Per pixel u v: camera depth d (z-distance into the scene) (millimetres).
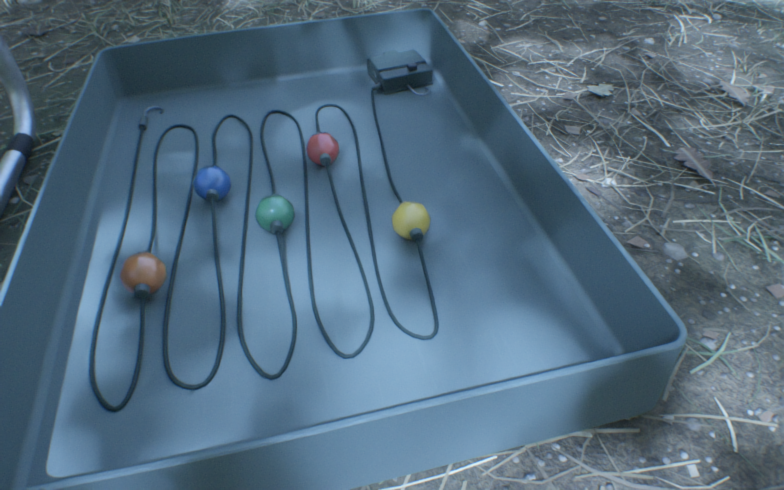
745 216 505
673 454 339
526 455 342
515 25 851
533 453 343
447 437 308
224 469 275
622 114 645
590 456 340
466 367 380
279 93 683
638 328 362
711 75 712
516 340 396
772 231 489
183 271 455
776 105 660
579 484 327
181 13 878
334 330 406
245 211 507
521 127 488
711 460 335
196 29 855
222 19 897
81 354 394
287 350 394
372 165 564
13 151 570
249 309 423
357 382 373
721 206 513
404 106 653
